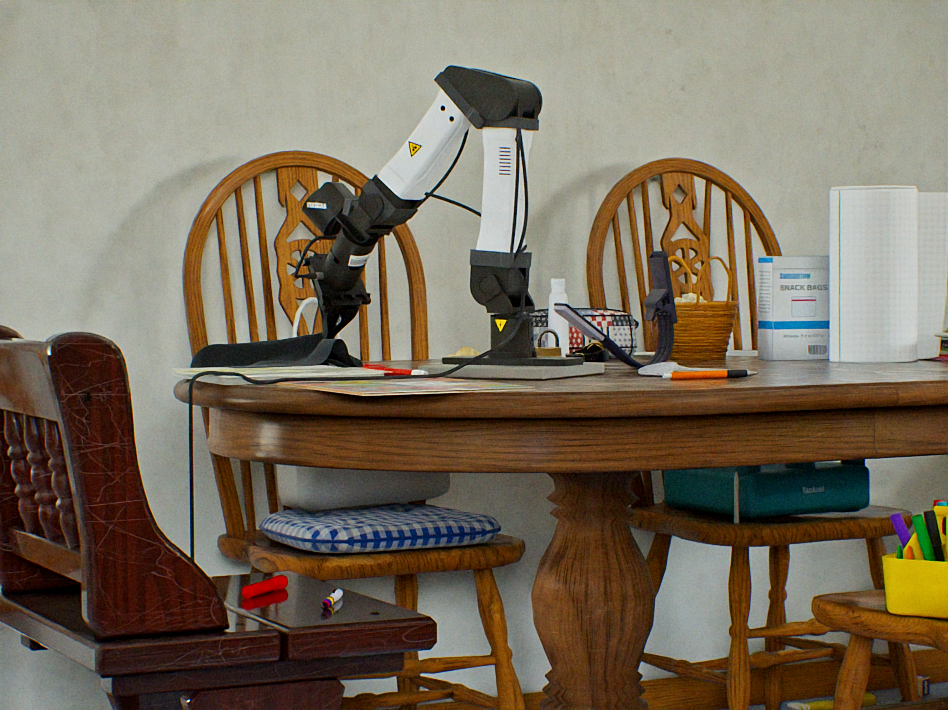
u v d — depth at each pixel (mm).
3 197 4028
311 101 4302
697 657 4758
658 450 3003
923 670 5028
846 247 3709
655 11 4656
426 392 2929
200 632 2796
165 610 2765
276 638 2815
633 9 4631
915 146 4984
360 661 2906
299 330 4156
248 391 3108
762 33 4783
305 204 3474
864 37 4909
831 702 4798
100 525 2727
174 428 4194
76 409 2709
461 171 4457
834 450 3127
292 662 2867
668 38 4673
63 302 4086
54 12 4061
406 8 4389
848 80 4892
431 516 3950
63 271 4084
